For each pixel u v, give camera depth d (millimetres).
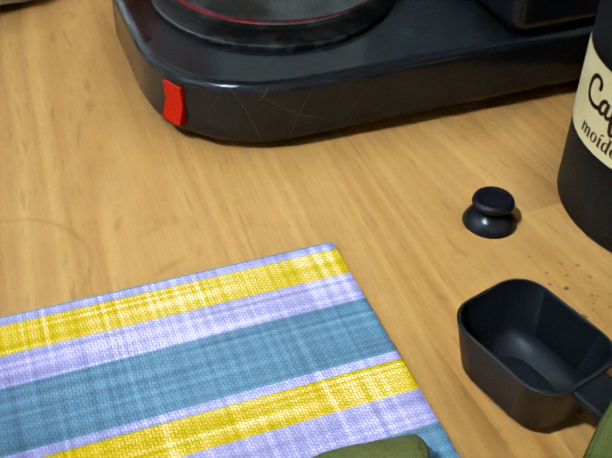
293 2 475
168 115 442
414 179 432
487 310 341
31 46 512
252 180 427
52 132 451
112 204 411
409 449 293
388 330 358
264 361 341
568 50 470
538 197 425
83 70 495
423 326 361
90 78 489
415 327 360
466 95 464
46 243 390
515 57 460
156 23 463
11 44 513
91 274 377
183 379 334
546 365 343
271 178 429
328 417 323
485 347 315
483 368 321
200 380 333
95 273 377
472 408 331
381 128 463
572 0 451
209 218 406
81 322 353
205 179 427
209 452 310
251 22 458
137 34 456
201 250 390
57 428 315
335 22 460
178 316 357
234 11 467
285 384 333
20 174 425
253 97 423
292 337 351
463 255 393
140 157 438
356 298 368
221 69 431
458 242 399
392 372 339
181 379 333
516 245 399
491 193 404
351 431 319
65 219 402
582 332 329
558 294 377
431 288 377
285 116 433
